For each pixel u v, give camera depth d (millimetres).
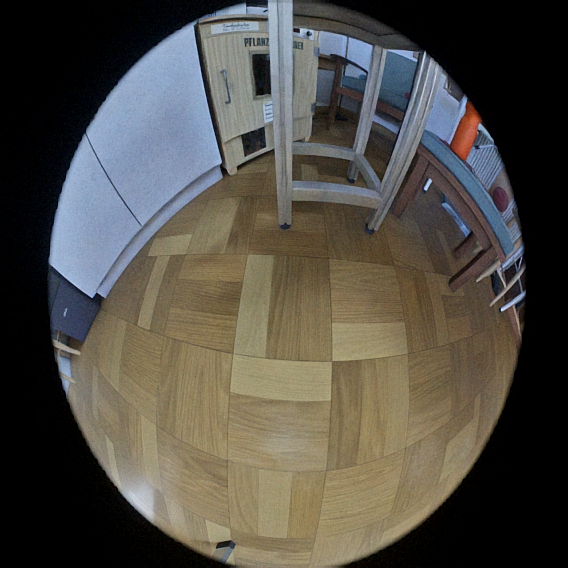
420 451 209
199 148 425
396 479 188
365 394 306
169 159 363
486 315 336
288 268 436
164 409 278
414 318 371
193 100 275
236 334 368
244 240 477
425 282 416
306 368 338
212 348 354
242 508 183
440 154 225
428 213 573
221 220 517
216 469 230
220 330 372
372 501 171
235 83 317
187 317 383
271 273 431
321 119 1065
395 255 456
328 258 448
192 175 478
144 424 244
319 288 413
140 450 199
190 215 542
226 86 292
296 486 221
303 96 515
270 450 263
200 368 333
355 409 294
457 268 443
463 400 230
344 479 220
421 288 408
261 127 551
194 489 189
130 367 308
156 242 499
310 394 315
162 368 323
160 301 400
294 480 229
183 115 291
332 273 430
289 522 166
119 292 412
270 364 342
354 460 240
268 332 371
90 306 314
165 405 283
